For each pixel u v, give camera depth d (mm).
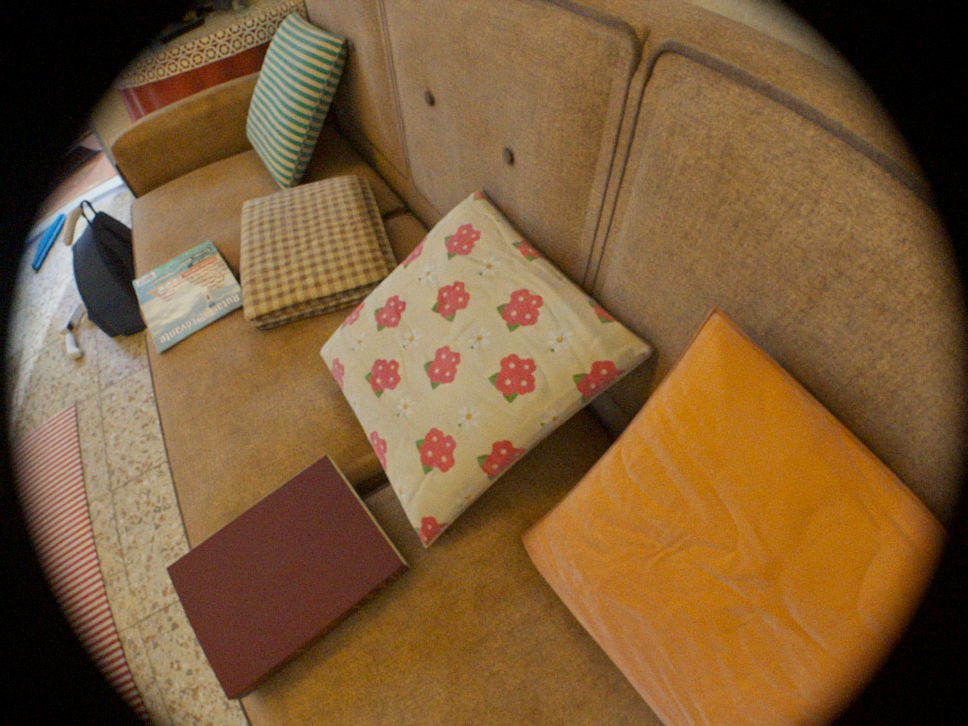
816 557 279
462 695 490
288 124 939
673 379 364
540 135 485
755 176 300
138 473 1100
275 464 659
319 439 683
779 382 312
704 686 364
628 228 454
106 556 973
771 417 304
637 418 421
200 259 913
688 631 368
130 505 1050
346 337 659
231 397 724
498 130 568
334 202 908
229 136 1190
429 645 532
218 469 656
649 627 397
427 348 584
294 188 964
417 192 991
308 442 680
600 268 546
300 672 504
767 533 300
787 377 318
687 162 345
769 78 277
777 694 314
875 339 274
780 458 296
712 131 313
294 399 723
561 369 501
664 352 499
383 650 524
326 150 1167
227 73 1204
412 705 485
